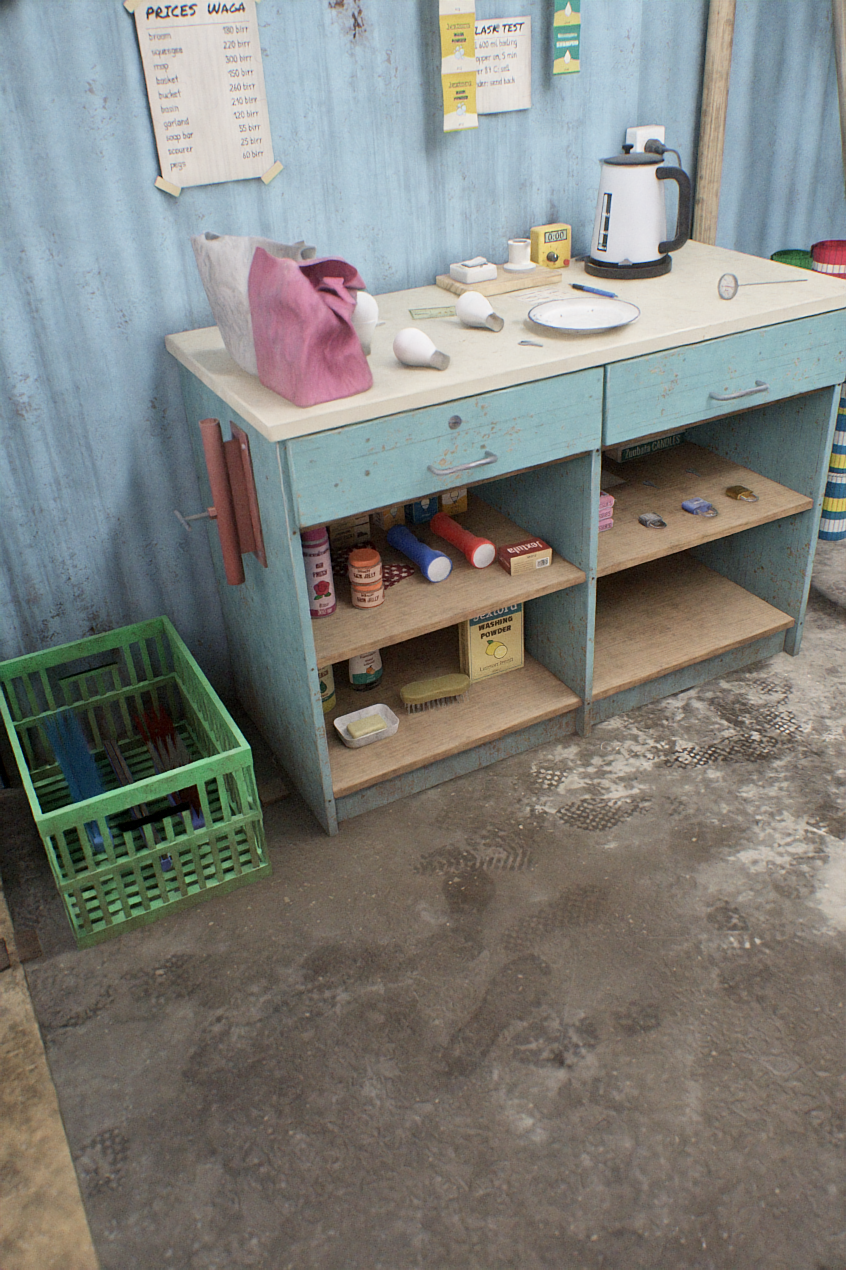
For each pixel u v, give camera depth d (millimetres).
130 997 1750
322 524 1731
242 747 1814
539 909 1864
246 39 1840
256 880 1958
